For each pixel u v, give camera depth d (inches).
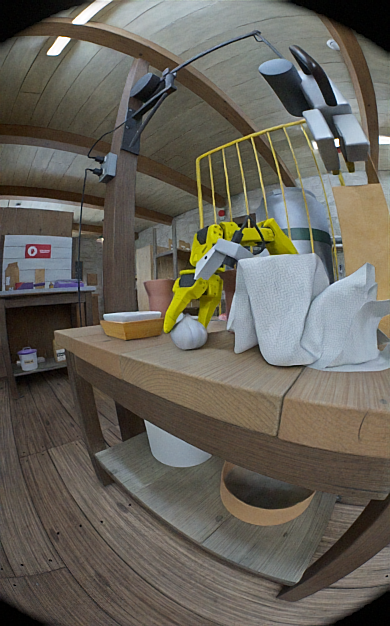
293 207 31.44
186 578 9.52
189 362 9.24
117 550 12.82
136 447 25.47
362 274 6.10
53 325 80.19
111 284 29.90
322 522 9.92
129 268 31.27
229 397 6.60
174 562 11.88
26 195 88.87
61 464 27.14
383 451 3.11
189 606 5.39
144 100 25.33
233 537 11.00
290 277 7.06
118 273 29.91
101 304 238.81
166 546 14.31
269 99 44.86
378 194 8.03
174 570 10.68
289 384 6.09
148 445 26.06
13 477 19.99
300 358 6.83
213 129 69.17
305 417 4.82
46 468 25.08
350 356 6.08
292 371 7.11
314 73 4.69
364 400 4.02
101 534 14.90
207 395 7.23
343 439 4.01
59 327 82.31
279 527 11.07
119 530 16.12
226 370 7.91
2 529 8.84
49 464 26.33
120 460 22.40
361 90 17.57
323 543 10.37
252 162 95.34
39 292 54.85
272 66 7.07
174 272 106.61
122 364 11.09
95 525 16.19
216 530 12.07
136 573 9.83
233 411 6.53
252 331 9.20
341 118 7.97
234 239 9.39
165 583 8.70
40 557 7.76
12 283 58.92
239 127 59.82
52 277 76.21
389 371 5.25
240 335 9.09
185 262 140.31
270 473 7.16
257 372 7.41
